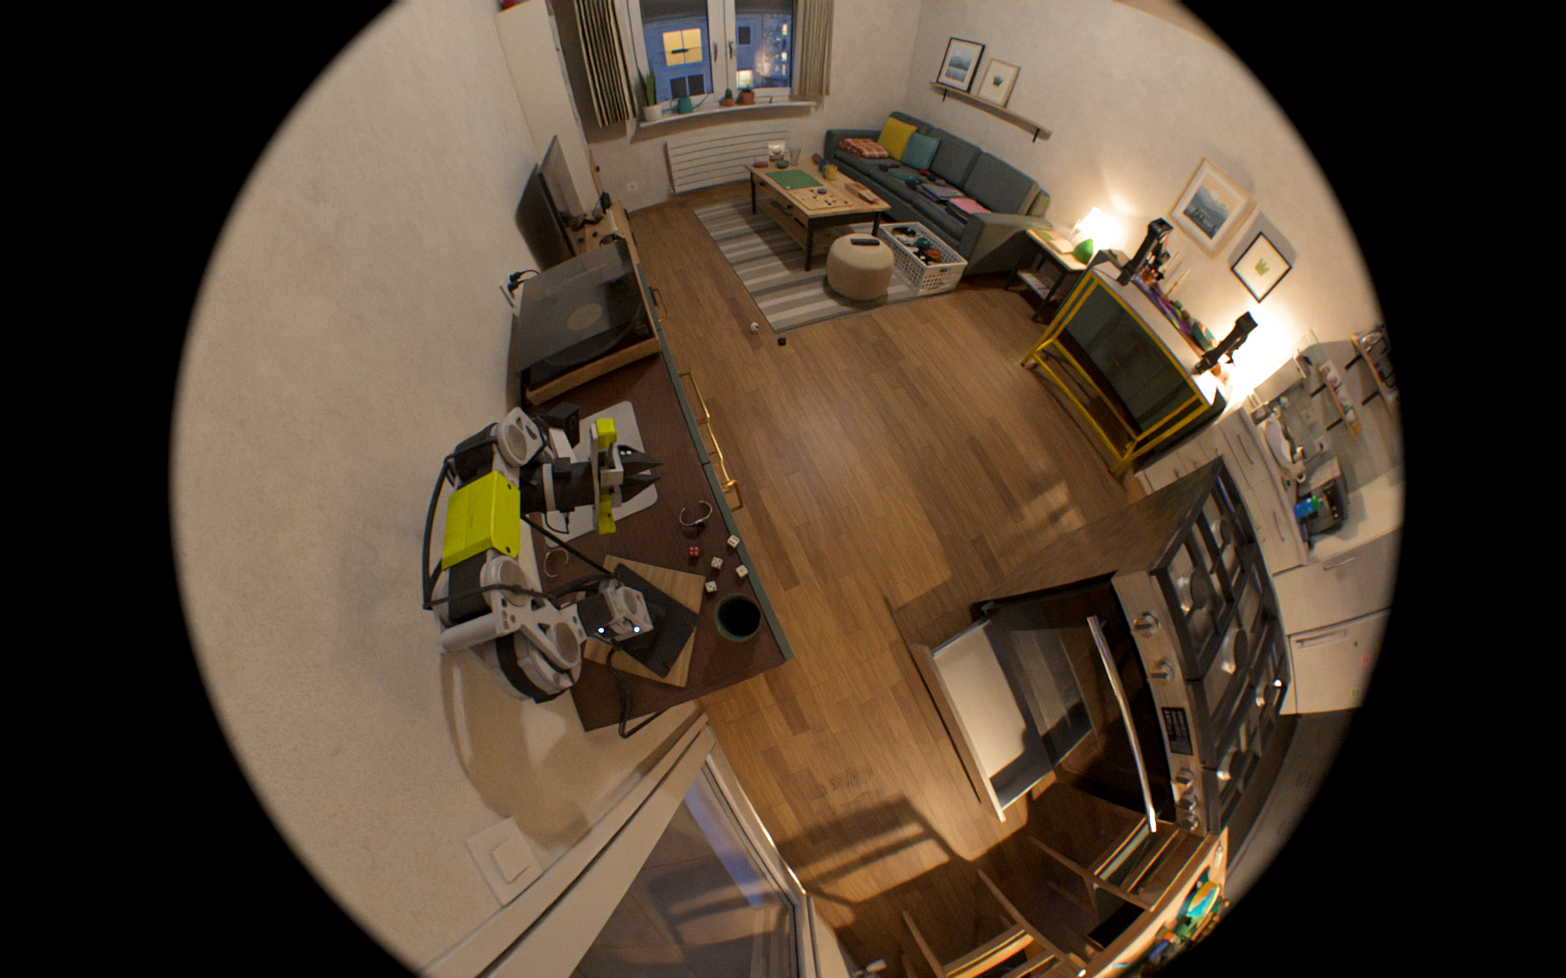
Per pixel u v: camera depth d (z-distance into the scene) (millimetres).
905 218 2224
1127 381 1558
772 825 976
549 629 240
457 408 469
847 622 1315
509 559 222
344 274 185
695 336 1875
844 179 1962
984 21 955
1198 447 1100
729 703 1181
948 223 1898
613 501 418
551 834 256
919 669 1238
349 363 215
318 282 141
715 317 1938
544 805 284
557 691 226
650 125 1838
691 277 2104
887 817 985
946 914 724
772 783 1054
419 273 365
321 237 124
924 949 506
